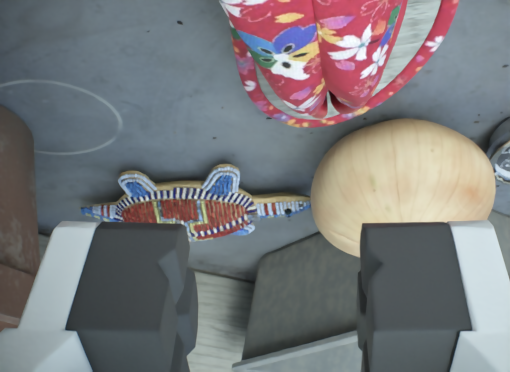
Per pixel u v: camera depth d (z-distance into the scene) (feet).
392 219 0.960
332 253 1.411
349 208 0.967
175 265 0.231
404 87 0.976
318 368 1.680
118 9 0.767
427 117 1.062
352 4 0.508
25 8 0.744
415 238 0.233
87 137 1.038
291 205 1.220
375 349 0.207
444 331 0.202
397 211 0.951
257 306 1.534
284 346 1.407
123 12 0.773
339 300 1.337
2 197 0.862
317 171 1.017
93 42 0.820
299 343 1.375
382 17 0.542
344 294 1.334
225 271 1.716
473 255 0.226
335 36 0.533
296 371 1.627
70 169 1.134
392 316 0.206
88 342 0.202
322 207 1.007
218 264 1.660
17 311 0.796
